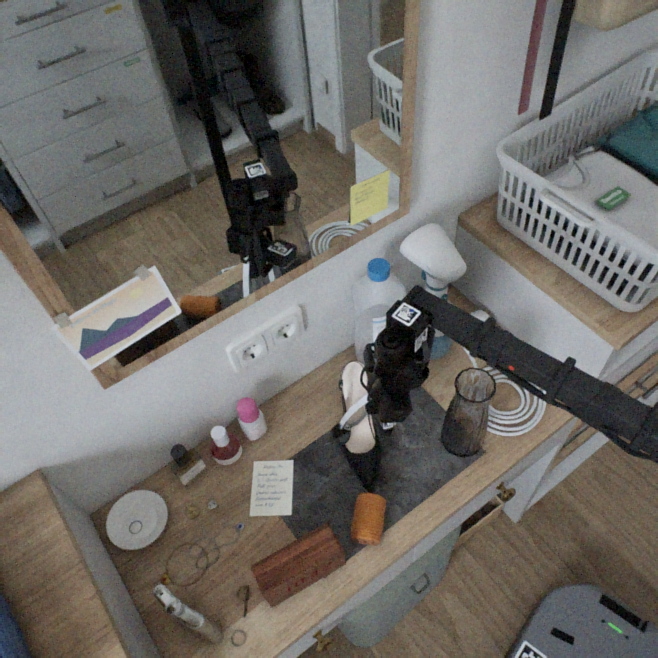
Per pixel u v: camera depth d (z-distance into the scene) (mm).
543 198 991
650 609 1660
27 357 793
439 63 900
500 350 829
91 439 982
